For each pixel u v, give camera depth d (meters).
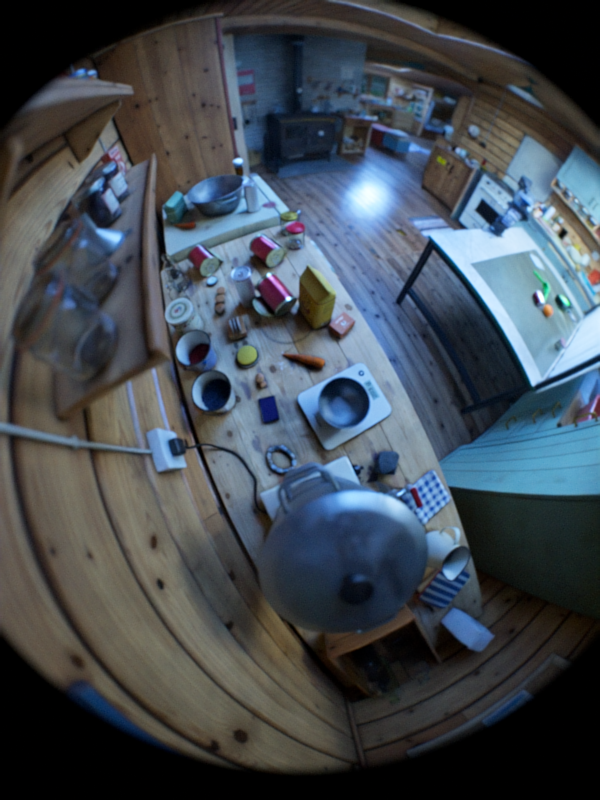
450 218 2.206
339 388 0.687
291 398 0.715
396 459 0.603
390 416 0.701
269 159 2.189
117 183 0.275
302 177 2.354
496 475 0.709
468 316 1.755
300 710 0.167
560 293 1.063
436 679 0.259
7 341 0.125
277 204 0.930
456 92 1.923
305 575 0.238
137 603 0.163
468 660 0.271
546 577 0.308
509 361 1.642
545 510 0.373
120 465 0.299
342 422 0.662
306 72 1.275
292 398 0.715
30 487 0.115
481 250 1.086
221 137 0.755
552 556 0.309
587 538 0.193
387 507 0.275
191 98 0.462
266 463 0.660
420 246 1.988
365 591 0.196
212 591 0.332
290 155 2.395
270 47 0.763
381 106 2.847
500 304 0.960
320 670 0.403
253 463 0.659
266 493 0.576
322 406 0.668
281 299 0.716
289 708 0.160
